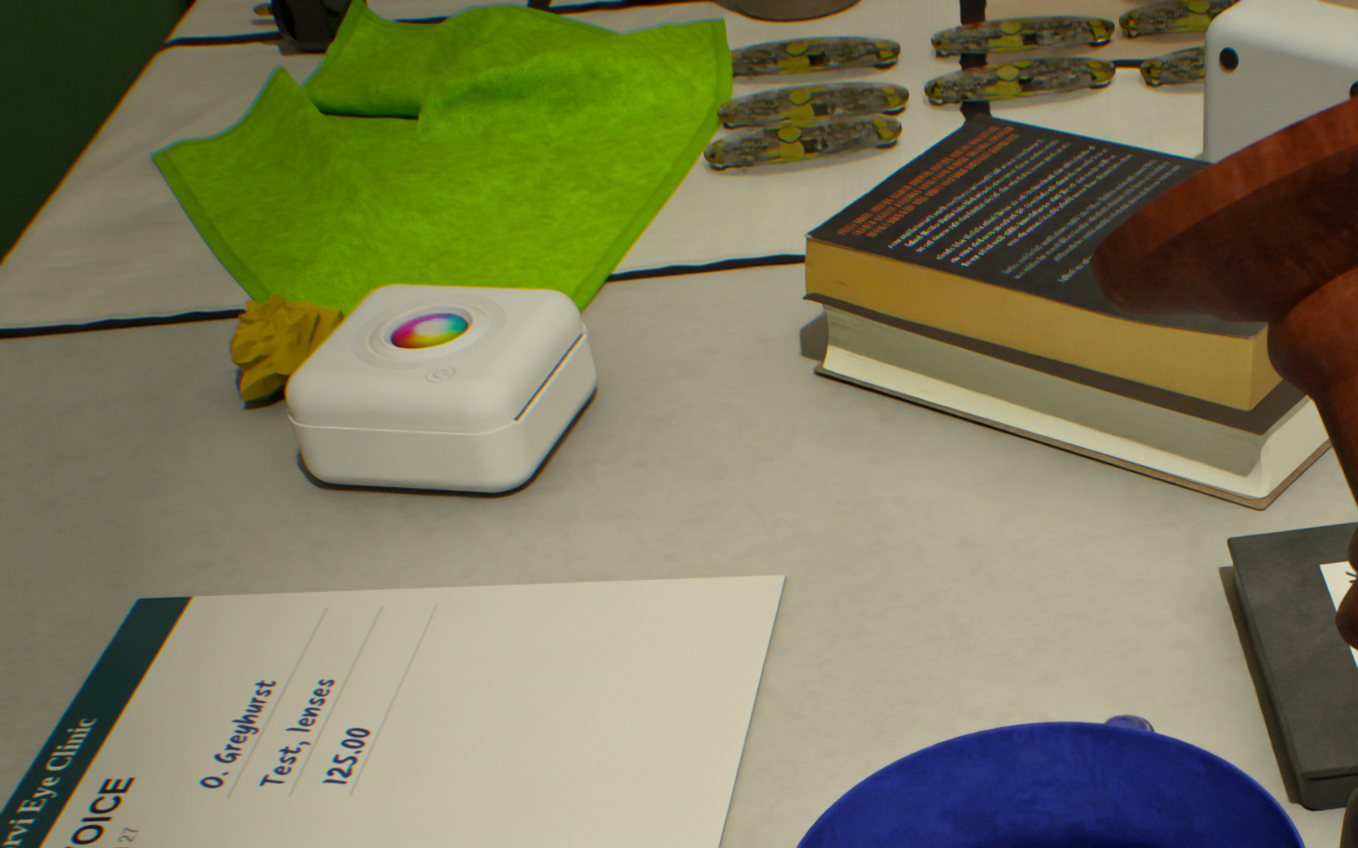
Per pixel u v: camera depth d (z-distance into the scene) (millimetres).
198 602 679
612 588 668
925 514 690
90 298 856
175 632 667
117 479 745
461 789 597
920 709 611
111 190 936
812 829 389
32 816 602
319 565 693
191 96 1016
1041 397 715
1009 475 704
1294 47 765
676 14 1051
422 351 710
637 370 778
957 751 408
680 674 631
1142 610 640
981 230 731
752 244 848
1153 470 697
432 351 710
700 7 1056
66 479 748
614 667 636
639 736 609
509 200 892
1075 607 644
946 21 1019
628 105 952
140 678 649
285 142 943
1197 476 690
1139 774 409
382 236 854
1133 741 406
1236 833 399
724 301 815
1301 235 328
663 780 593
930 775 407
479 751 609
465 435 698
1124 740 407
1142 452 699
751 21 1037
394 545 699
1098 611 642
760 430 739
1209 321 668
